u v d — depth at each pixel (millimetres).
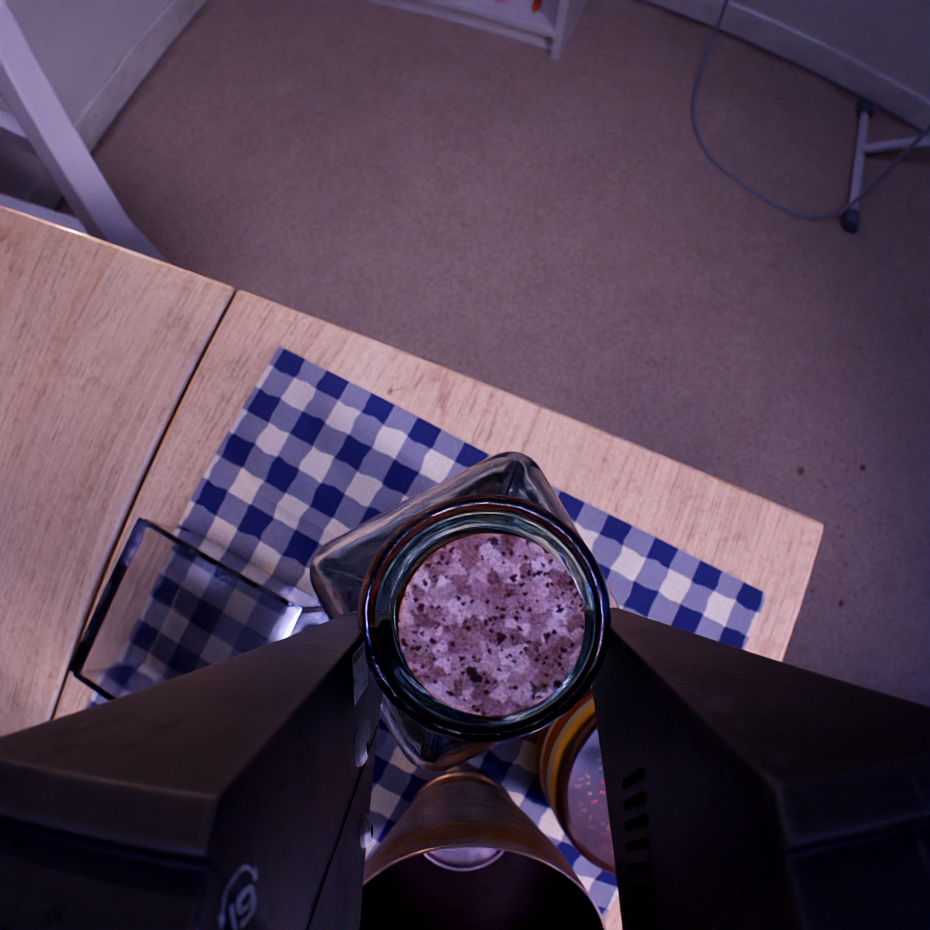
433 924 250
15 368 365
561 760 263
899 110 1284
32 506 348
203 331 371
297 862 63
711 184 1235
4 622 334
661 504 358
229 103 1255
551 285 1180
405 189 1214
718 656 87
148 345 369
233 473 354
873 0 1062
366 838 98
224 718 63
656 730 80
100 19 1062
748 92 1292
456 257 1187
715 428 1134
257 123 1243
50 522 347
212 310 374
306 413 362
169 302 375
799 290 1194
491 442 362
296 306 1162
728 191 1234
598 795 255
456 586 99
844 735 52
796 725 57
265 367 368
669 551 352
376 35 1297
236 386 365
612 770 106
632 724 93
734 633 344
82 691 328
